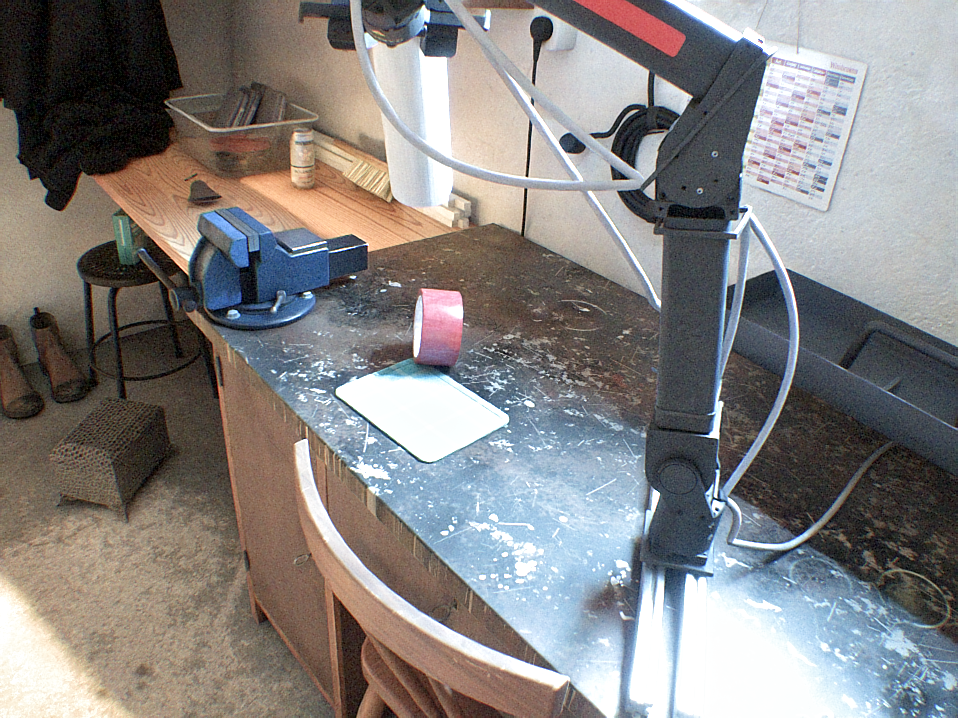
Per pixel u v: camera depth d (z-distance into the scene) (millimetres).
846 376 725
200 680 1337
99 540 1613
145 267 1861
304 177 1593
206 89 2210
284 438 998
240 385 1083
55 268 2138
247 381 1052
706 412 583
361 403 879
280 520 1126
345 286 1156
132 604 1471
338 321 1056
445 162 481
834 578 690
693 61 463
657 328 1121
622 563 692
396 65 735
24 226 2017
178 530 1672
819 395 756
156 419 1787
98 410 1738
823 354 846
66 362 2102
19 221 2001
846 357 813
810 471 839
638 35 468
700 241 519
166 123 1836
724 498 653
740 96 448
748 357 816
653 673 562
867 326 783
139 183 1592
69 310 2228
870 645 618
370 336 1026
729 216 501
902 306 895
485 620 645
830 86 880
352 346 998
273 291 1040
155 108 1918
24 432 1914
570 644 606
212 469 1871
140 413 1749
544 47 1176
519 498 762
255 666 1380
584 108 1209
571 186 487
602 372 995
